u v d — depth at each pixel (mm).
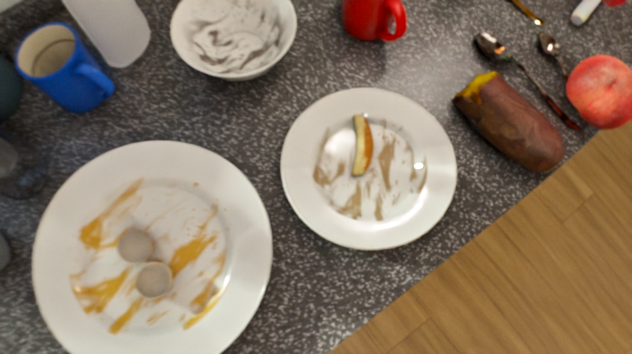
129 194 491
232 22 557
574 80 498
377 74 554
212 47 549
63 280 445
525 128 471
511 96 483
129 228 478
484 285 1350
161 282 458
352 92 516
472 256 1380
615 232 1409
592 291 1342
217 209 480
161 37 569
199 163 488
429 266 474
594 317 1314
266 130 526
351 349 1284
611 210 1434
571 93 507
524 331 1303
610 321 1309
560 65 549
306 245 480
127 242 465
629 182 1469
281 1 517
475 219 492
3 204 490
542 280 1355
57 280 444
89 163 483
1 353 435
